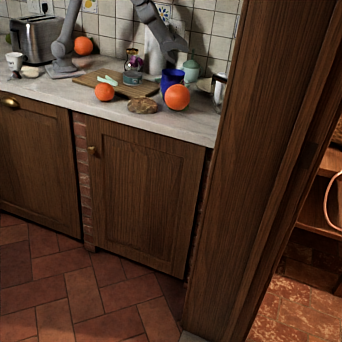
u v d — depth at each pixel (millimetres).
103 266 1700
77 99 1257
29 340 1355
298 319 1551
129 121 1189
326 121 770
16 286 1558
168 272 1580
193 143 1152
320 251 1938
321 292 1693
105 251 1783
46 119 1373
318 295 1676
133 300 1554
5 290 1535
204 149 1147
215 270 1178
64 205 1630
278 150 852
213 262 1161
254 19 718
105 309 1503
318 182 1831
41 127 1402
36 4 1771
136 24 1625
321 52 691
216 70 1590
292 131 813
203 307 1316
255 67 768
